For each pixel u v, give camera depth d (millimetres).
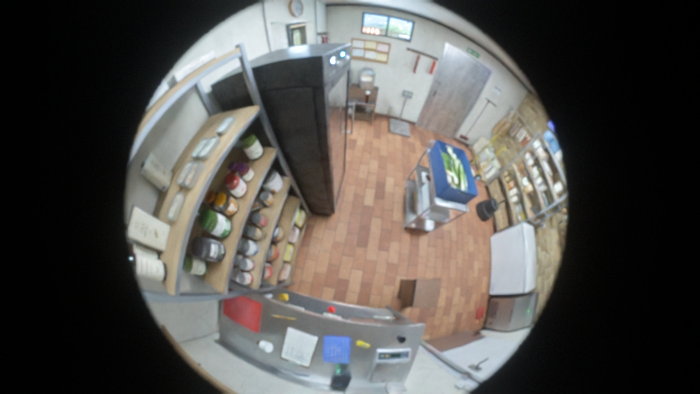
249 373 402
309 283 1670
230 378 252
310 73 432
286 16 498
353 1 633
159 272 168
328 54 392
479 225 2033
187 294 269
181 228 280
